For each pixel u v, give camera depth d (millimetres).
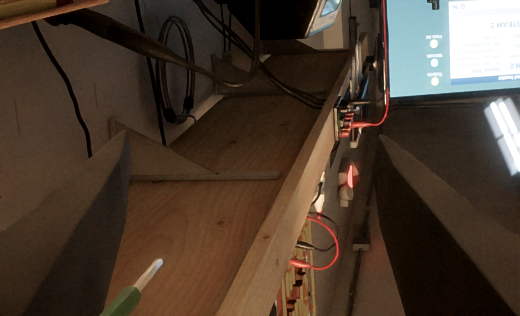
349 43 5227
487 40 1950
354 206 5334
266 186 1088
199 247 888
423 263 146
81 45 1050
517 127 6818
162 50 683
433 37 1941
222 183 1117
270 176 1117
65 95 1000
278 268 805
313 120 1452
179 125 1484
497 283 118
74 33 1028
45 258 119
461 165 6051
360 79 1762
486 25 1940
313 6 1196
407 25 1929
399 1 1912
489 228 134
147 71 1311
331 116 1316
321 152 1173
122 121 1197
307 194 1020
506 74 1977
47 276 115
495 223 136
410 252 152
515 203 5137
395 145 167
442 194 146
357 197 5509
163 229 953
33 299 109
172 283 798
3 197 842
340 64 2050
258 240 774
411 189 149
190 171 1150
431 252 141
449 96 1984
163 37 1305
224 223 958
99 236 145
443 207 141
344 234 4615
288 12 1212
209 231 935
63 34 995
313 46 3409
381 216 168
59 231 127
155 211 1020
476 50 1956
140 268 842
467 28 1939
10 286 112
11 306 107
